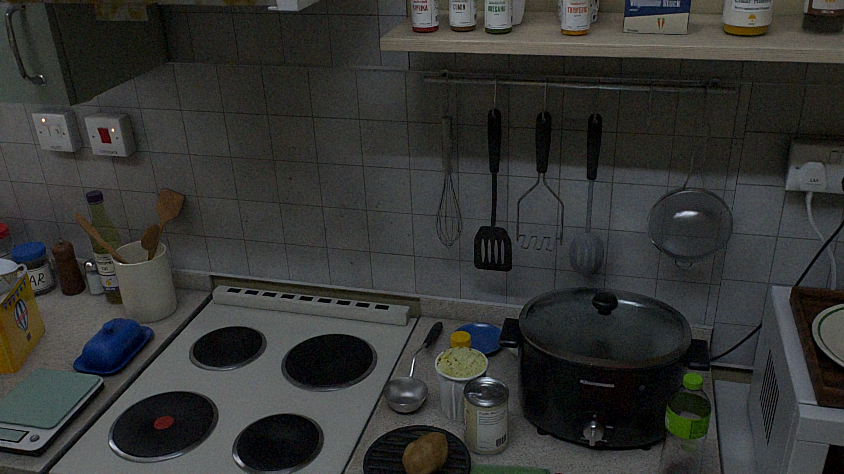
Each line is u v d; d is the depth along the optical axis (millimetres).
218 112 1627
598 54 1155
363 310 1710
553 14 1341
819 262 1440
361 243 1684
